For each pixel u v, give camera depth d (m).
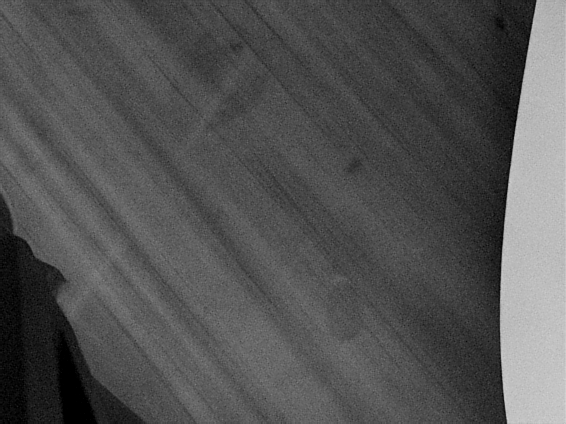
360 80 0.166
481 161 0.164
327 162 0.166
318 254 0.166
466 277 0.164
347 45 0.166
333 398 0.165
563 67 0.147
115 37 0.170
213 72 0.168
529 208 0.152
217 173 0.167
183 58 0.169
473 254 0.164
